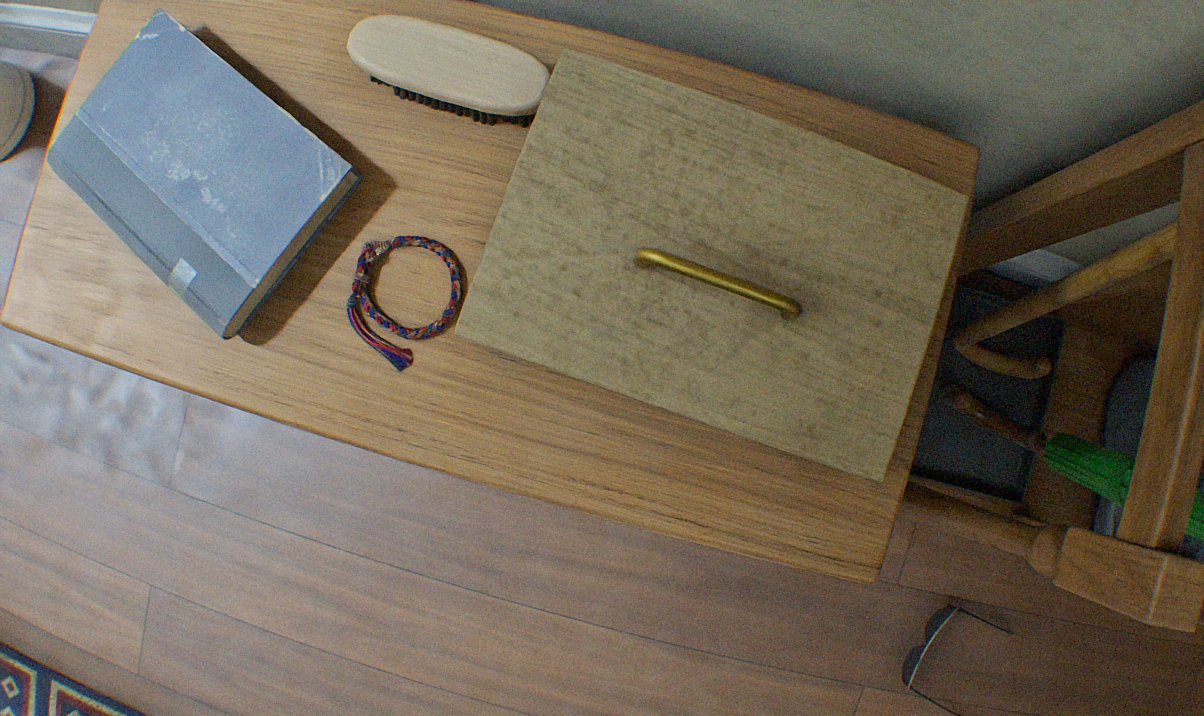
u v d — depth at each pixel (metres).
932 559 1.158
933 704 1.151
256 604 1.154
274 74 0.674
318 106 0.673
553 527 1.159
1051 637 1.154
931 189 0.584
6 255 1.171
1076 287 0.676
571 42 0.675
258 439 1.162
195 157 0.634
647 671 1.153
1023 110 0.638
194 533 1.157
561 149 0.584
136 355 0.666
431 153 0.672
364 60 0.631
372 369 0.666
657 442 0.665
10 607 1.151
